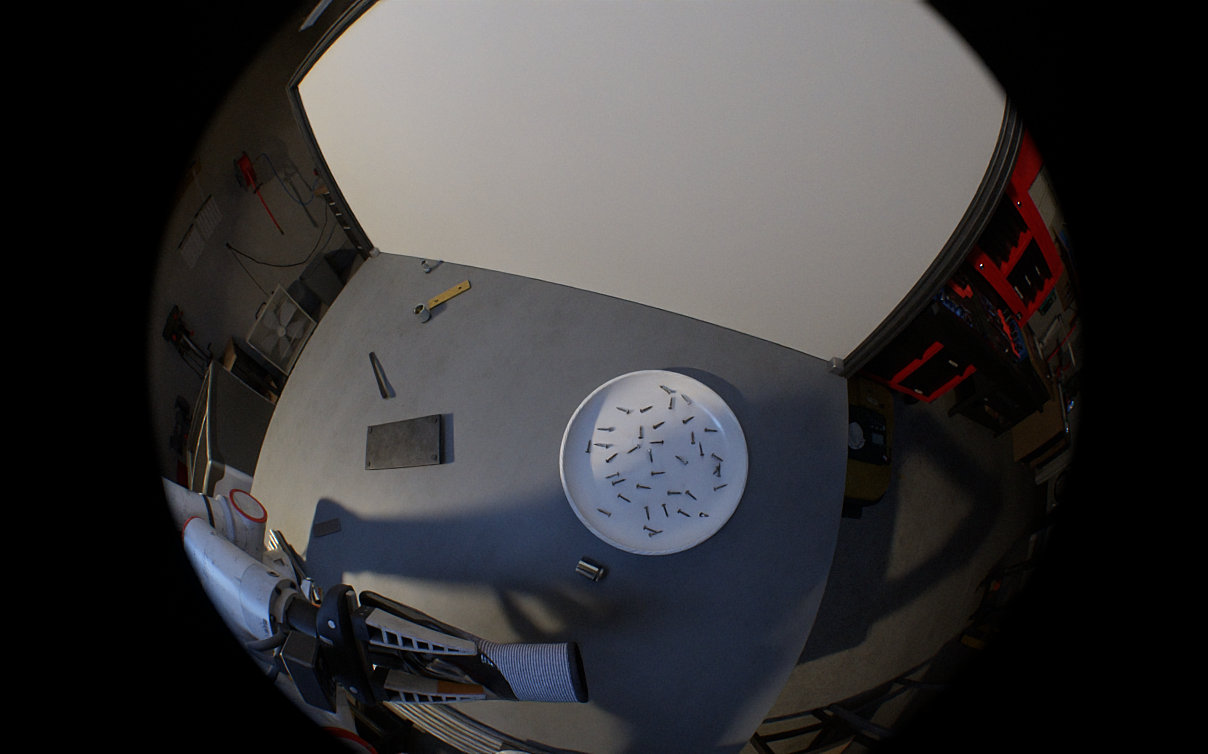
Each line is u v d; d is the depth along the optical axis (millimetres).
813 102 196
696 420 492
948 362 763
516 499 435
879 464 854
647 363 557
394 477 439
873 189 241
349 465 440
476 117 339
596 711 232
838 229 318
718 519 392
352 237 1419
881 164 207
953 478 885
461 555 380
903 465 1015
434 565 364
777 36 144
